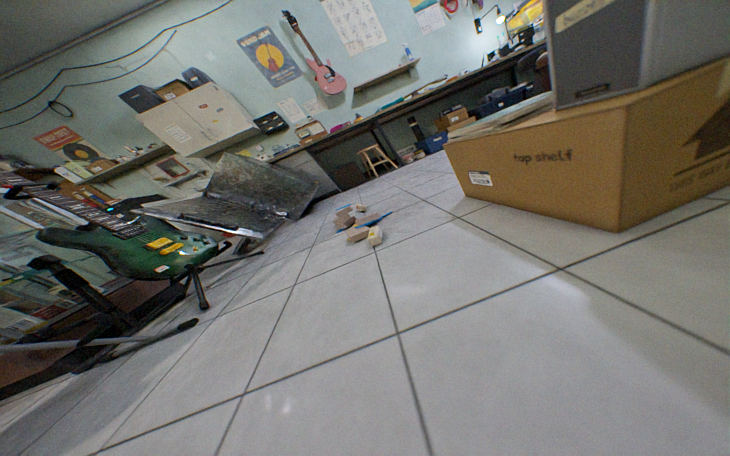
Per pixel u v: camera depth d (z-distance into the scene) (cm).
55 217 65.7
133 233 71.4
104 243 64.4
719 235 25.1
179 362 46.2
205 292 87.2
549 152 31.8
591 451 14.8
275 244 119.4
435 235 53.4
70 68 182.2
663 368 17.0
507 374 20.8
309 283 56.7
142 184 237.7
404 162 245.5
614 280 25.1
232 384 34.0
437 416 19.9
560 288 26.9
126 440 32.2
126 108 202.6
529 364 20.8
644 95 21.2
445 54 226.7
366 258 56.9
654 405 15.5
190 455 25.9
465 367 22.8
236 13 183.9
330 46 206.4
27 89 184.6
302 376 30.1
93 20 166.4
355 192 188.1
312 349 34.1
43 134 201.2
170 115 188.5
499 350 23.0
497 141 39.8
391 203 101.0
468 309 29.4
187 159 232.6
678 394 15.5
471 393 20.5
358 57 214.6
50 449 36.9
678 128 23.6
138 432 32.5
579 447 15.1
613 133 23.3
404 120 253.1
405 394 22.7
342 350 31.5
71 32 168.1
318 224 123.4
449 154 60.2
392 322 32.7
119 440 32.5
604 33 23.8
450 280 36.2
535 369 20.3
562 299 25.5
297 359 33.4
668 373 16.7
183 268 75.9
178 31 183.2
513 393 19.3
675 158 25.8
